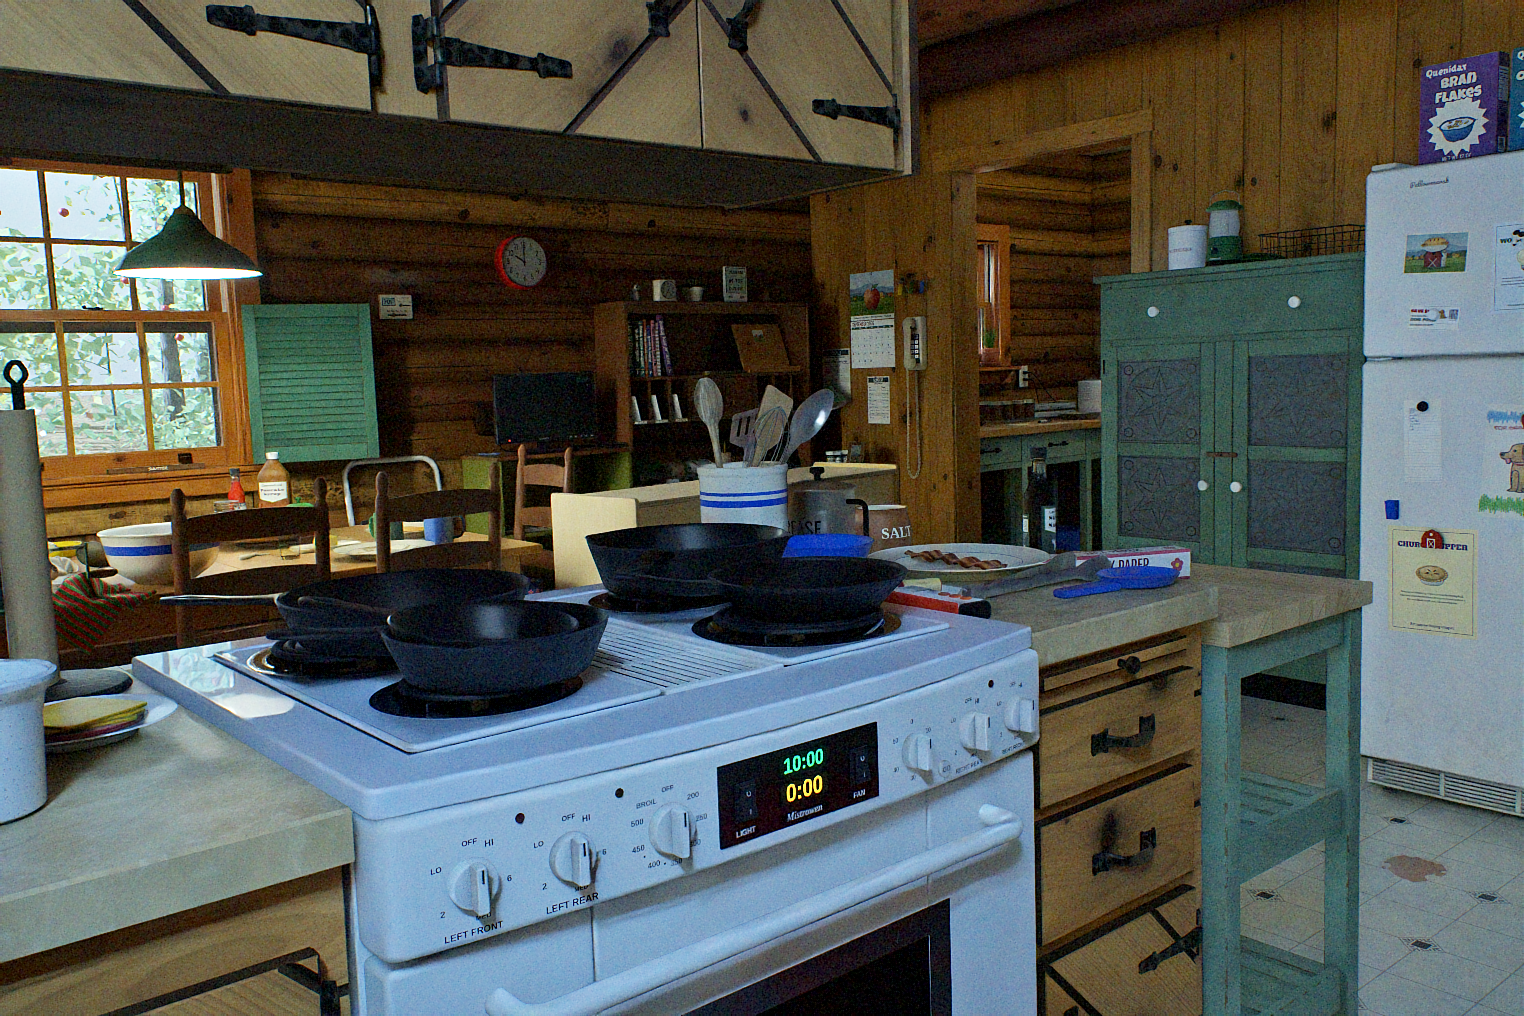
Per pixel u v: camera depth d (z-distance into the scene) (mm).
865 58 1507
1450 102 3330
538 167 1464
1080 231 7455
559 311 5182
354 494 4658
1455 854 3050
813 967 1194
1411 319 3220
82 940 827
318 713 1120
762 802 1092
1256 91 4280
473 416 4963
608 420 5257
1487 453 3114
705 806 1056
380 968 932
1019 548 1916
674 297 5315
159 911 833
